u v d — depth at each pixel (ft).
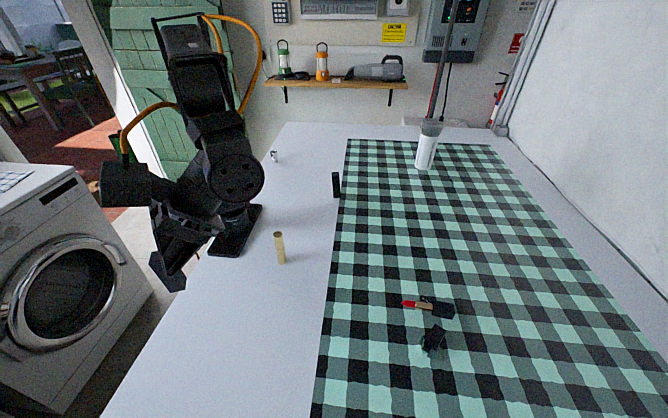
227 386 1.368
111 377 4.074
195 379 1.394
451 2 5.018
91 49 6.251
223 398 1.328
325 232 2.248
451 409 1.285
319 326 1.612
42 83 13.626
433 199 2.590
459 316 1.651
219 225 1.189
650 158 1.894
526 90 3.376
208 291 1.807
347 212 2.446
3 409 3.766
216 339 1.555
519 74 3.401
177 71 0.992
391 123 6.894
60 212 3.467
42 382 3.385
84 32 6.047
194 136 1.025
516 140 3.564
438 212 2.436
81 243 3.602
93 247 3.788
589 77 2.461
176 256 1.245
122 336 4.563
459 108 6.487
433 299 1.745
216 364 1.450
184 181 1.137
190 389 1.359
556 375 1.396
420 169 3.021
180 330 1.598
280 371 1.421
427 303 1.657
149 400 1.323
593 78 2.414
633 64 2.047
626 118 2.068
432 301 1.672
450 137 3.713
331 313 1.674
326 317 1.654
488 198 2.601
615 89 2.181
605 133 2.234
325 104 6.799
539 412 1.273
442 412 1.276
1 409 3.766
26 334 3.051
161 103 1.068
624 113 2.085
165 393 1.346
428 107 6.272
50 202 3.333
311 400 1.319
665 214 1.793
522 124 3.451
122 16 5.613
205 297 1.772
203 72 1.020
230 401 1.318
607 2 2.314
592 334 1.562
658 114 1.856
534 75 3.243
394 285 1.832
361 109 6.770
